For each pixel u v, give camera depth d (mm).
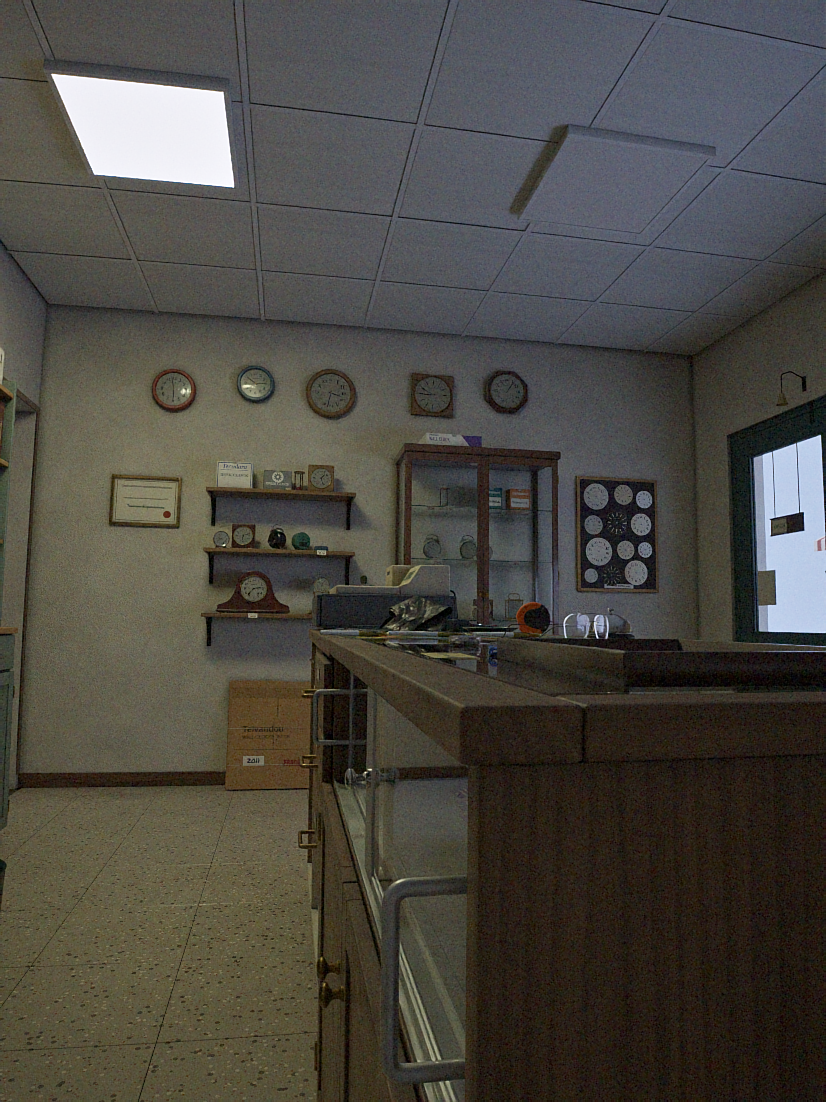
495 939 313
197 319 4244
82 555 4017
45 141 2656
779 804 343
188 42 2187
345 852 902
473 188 2958
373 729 780
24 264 3616
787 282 3712
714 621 4465
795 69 2248
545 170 2783
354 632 1428
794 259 3471
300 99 2443
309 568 4233
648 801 331
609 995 320
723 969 331
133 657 4018
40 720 3904
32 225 3248
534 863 319
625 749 319
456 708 317
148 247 3455
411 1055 469
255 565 4180
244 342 4281
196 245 3437
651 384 4726
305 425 4302
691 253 3441
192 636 4084
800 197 2953
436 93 2408
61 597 3978
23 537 3924
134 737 3982
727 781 339
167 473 4138
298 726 4053
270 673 4142
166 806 3556
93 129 2539
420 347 4469
